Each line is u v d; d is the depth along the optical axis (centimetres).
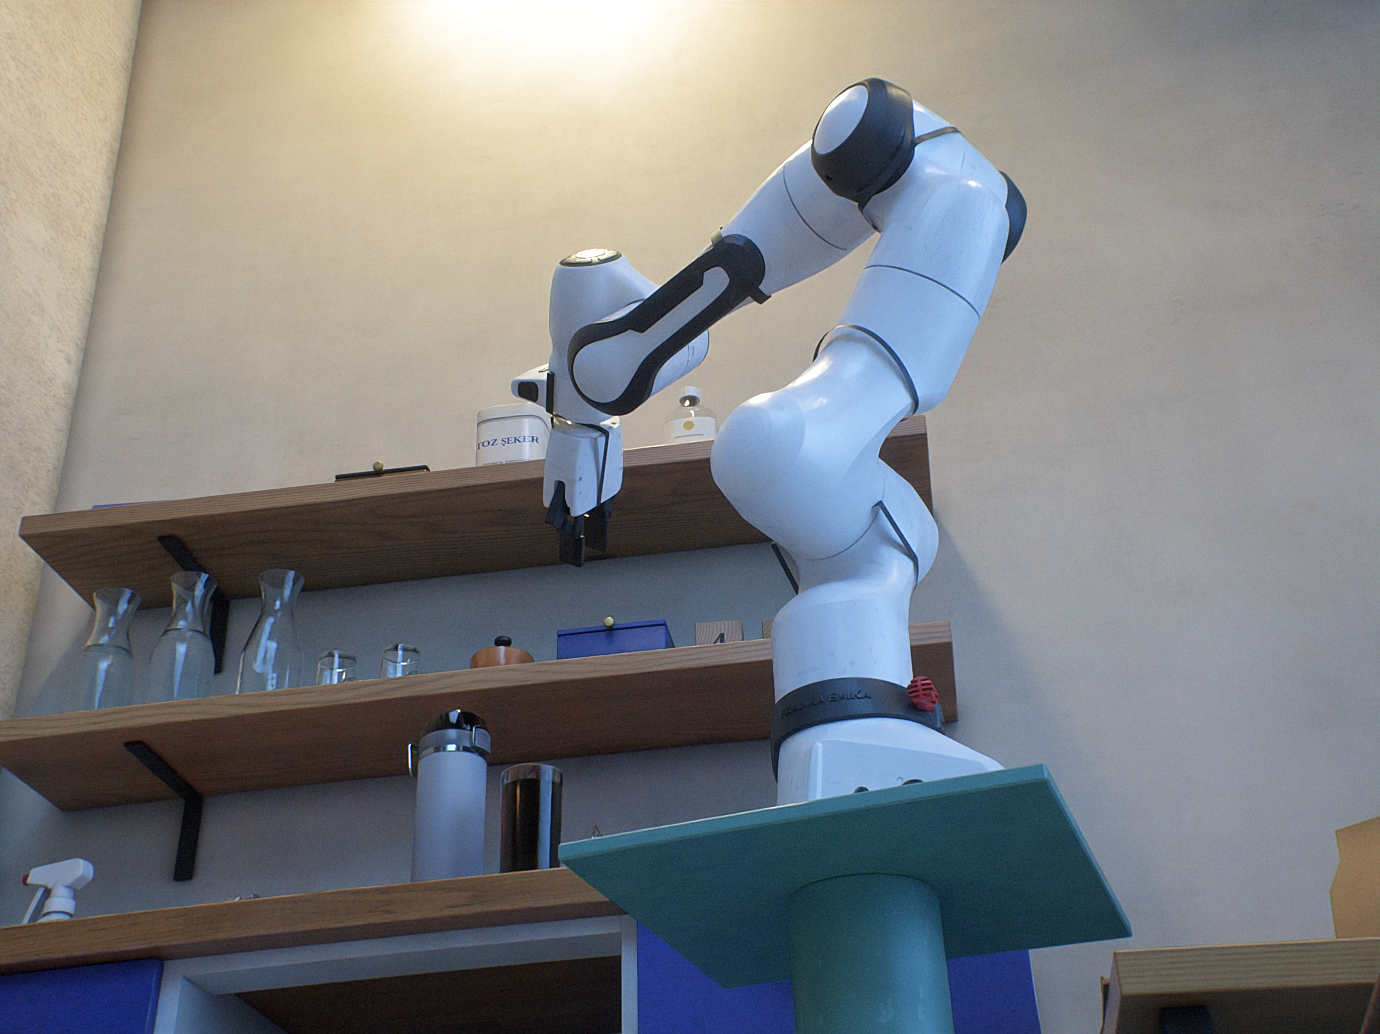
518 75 307.7
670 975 172.8
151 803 245.4
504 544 249.0
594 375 175.7
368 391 277.0
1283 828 218.9
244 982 186.4
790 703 131.4
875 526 141.7
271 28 323.1
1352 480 241.9
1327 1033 163.7
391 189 298.6
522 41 311.8
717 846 117.4
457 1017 207.9
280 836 239.6
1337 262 260.5
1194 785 223.3
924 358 142.3
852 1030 117.5
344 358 281.2
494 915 177.5
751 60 300.8
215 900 236.4
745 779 233.0
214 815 242.9
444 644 251.0
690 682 219.3
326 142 306.5
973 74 291.0
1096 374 257.1
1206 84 281.7
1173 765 225.0
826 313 270.8
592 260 183.8
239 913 180.8
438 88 309.1
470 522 243.5
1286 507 241.3
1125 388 255.1
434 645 251.2
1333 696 226.6
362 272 290.0
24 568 263.5
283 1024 206.7
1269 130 275.0
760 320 272.1
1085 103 283.9
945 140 152.3
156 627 260.3
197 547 246.8
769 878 123.1
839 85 294.6
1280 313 257.5
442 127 304.2
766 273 168.2
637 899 125.9
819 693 130.0
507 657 227.6
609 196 290.2
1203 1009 155.2
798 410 136.2
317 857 237.2
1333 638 230.6
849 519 139.6
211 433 277.5
